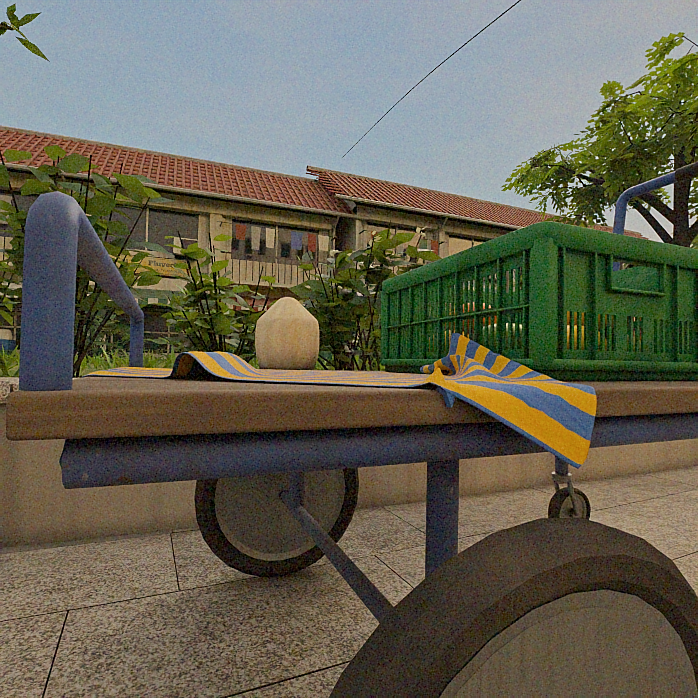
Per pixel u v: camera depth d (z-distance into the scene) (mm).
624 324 502
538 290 457
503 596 221
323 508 905
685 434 387
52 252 200
